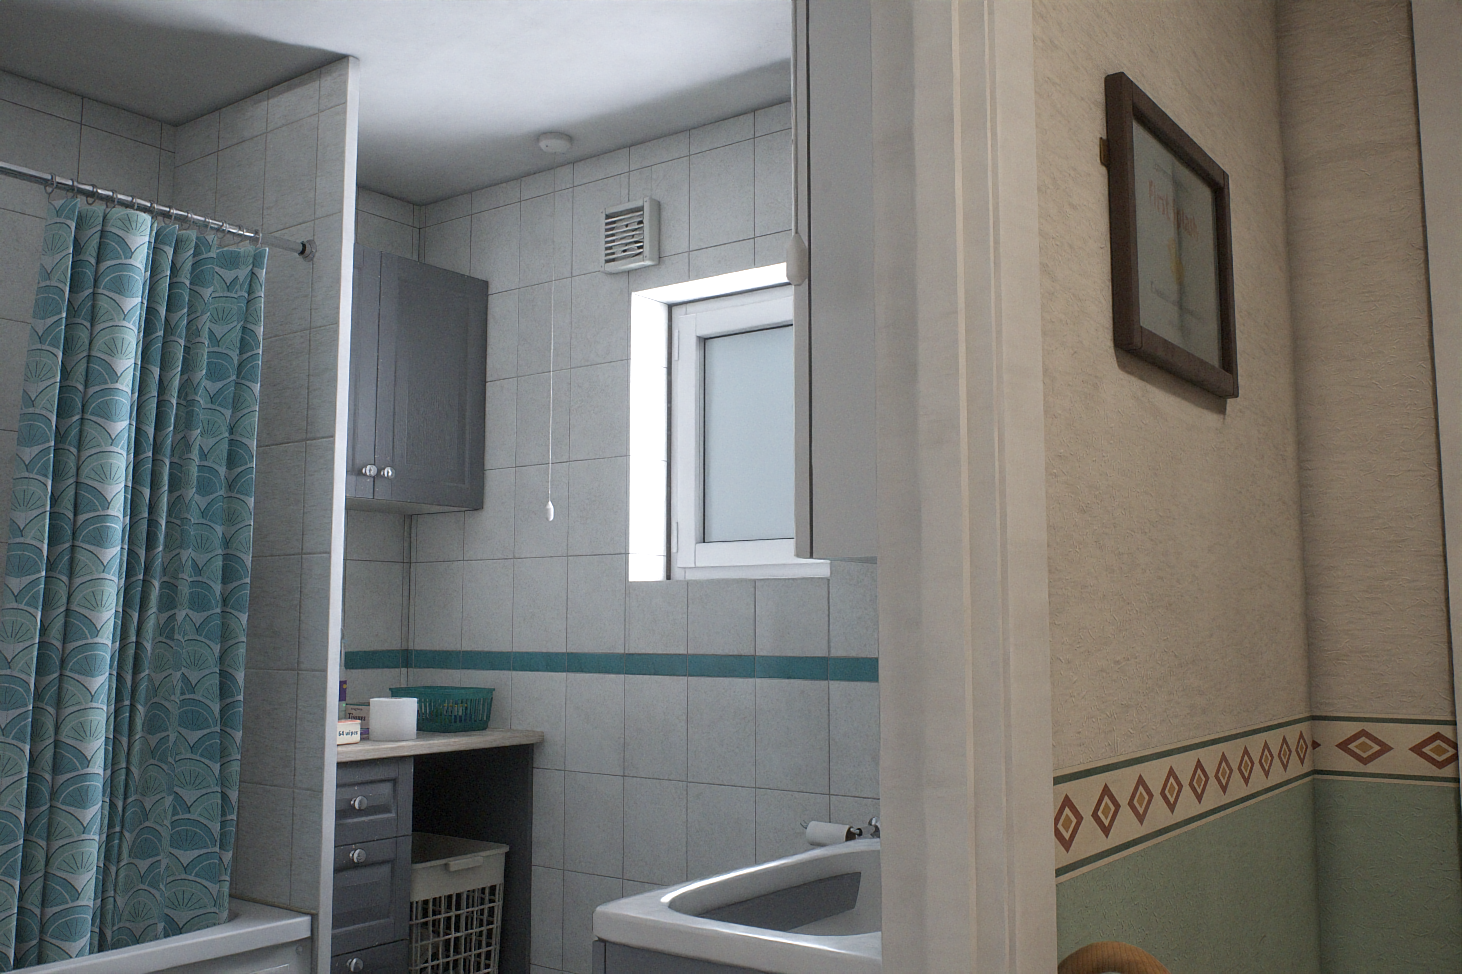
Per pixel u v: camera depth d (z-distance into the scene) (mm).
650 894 1442
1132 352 1257
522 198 3675
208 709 2636
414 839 3626
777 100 3142
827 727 2926
